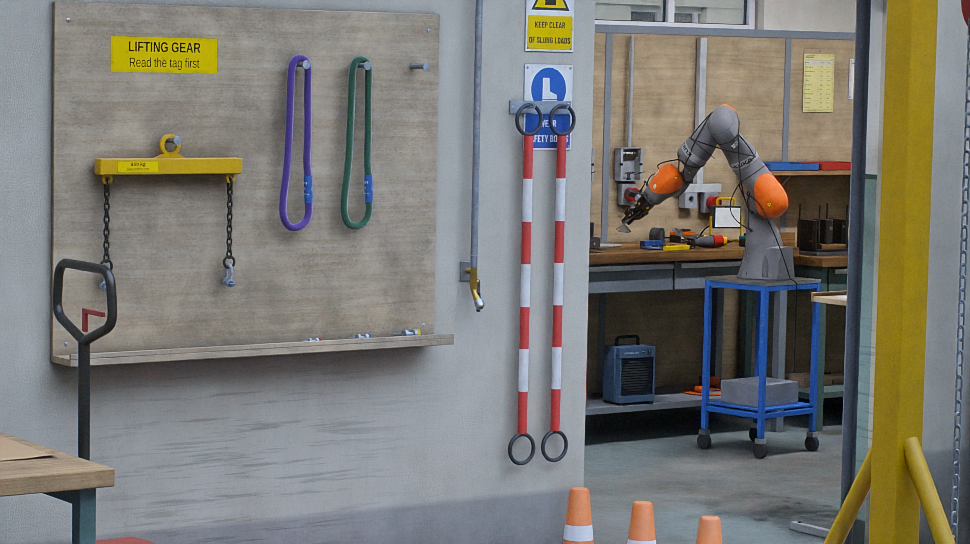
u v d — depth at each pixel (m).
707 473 10.812
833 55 12.821
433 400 7.716
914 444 4.778
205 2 7.144
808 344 12.890
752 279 11.350
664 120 12.215
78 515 6.096
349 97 7.377
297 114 7.329
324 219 7.412
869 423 8.994
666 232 12.280
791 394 11.460
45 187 6.903
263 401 7.364
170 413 7.187
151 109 7.051
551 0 7.848
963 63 8.929
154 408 7.156
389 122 7.517
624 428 12.098
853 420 9.146
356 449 7.567
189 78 7.113
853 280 9.092
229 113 7.197
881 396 4.804
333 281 7.448
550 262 7.934
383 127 7.506
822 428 12.155
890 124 4.761
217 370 7.265
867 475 4.874
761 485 10.530
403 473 7.674
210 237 7.194
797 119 12.718
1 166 6.822
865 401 9.007
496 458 7.874
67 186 6.920
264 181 7.283
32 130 6.867
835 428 12.246
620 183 12.063
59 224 6.916
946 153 8.917
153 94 7.051
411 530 7.708
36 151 6.879
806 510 9.957
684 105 12.281
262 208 7.286
